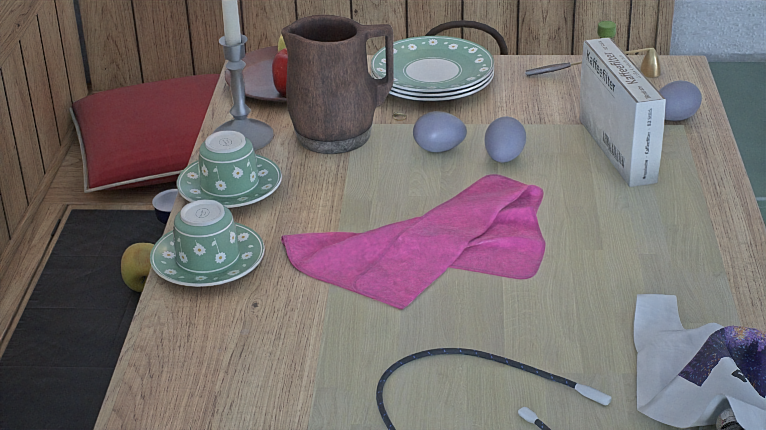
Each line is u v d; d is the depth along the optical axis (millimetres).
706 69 2100
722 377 1332
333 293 1610
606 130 1854
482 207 1737
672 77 2079
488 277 1629
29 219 2325
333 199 1796
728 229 1705
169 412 1431
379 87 1902
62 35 2534
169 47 2653
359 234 1689
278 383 1468
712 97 2018
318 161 1886
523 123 1964
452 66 2083
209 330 1554
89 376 1957
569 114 1984
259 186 1805
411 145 1916
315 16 1888
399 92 2023
